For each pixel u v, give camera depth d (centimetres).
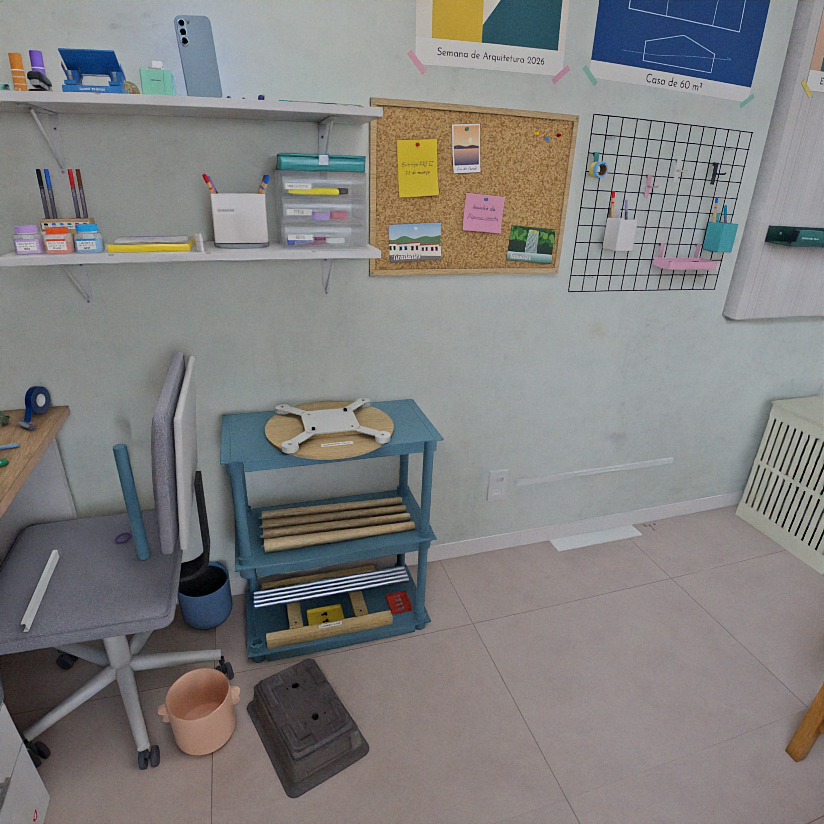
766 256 177.5
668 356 190.4
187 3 110.3
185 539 105.8
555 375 179.1
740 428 218.2
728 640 164.6
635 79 145.3
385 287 149.5
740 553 205.3
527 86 138.0
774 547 209.2
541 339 171.6
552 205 153.0
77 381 135.5
